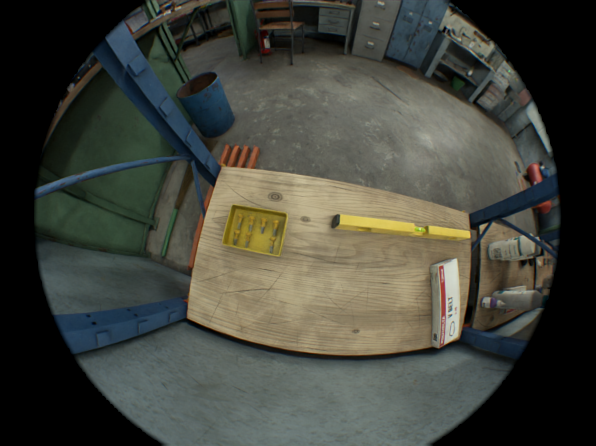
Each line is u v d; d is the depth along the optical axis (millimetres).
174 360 187
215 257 384
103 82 289
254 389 186
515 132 1269
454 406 77
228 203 420
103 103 356
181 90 820
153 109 211
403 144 1145
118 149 570
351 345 323
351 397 181
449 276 324
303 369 276
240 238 394
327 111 1228
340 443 79
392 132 1177
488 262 354
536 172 807
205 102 846
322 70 1433
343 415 136
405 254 379
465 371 155
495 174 1109
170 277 717
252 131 1175
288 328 340
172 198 1042
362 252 384
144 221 877
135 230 813
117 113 474
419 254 378
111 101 399
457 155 1143
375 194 422
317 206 415
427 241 386
